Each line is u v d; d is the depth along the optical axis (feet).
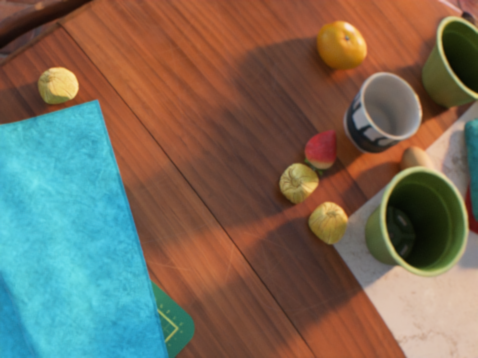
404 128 2.083
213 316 2.259
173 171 2.330
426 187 1.986
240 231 2.288
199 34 2.388
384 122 2.241
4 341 2.280
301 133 2.315
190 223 2.304
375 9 2.357
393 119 2.187
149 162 2.340
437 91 2.185
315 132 2.312
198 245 2.293
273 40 2.366
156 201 2.321
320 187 2.286
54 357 2.223
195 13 2.400
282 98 2.336
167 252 2.297
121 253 2.290
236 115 2.339
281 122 2.325
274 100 2.337
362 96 1.985
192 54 2.379
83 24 2.424
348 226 2.260
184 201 2.315
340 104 2.318
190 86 2.364
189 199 2.314
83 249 2.300
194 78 2.367
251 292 2.260
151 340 2.247
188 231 2.301
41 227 2.290
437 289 2.204
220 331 2.251
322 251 2.258
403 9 2.350
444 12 2.338
